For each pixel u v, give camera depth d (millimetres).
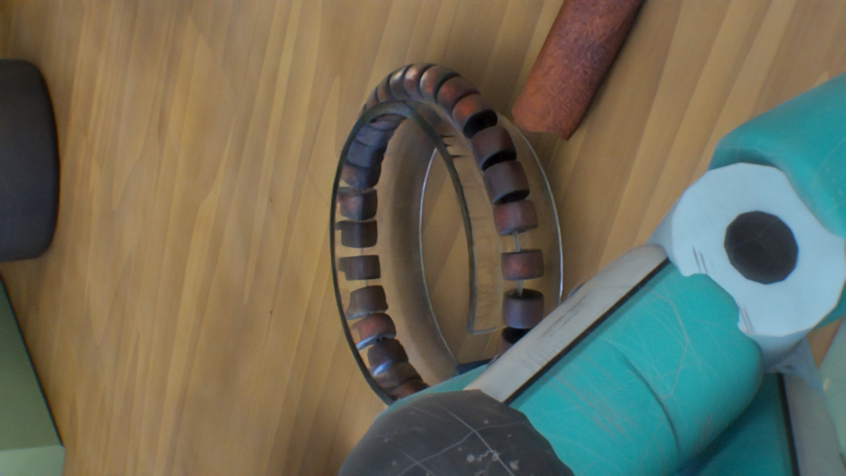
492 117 323
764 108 268
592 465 161
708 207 175
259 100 454
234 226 478
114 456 602
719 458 178
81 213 613
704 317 169
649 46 295
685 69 286
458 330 365
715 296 170
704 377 168
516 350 170
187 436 528
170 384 539
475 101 322
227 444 497
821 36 255
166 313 536
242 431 485
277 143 445
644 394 165
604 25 292
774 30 265
